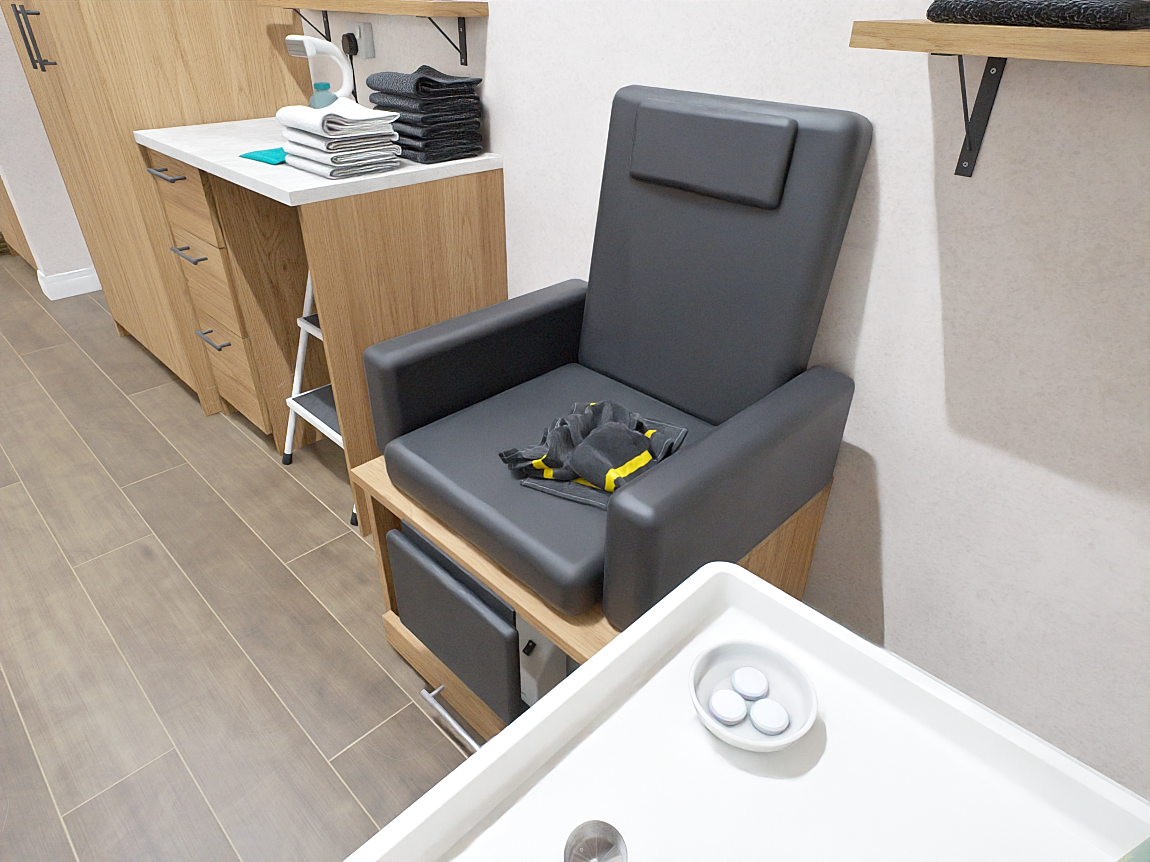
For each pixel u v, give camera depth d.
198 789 1.279
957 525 1.240
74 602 1.659
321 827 1.225
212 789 1.280
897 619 1.404
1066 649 1.185
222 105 2.056
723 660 0.504
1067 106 0.918
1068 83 0.908
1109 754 1.200
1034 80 0.932
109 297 2.763
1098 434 1.033
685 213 1.266
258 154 1.618
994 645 1.276
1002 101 0.965
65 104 2.173
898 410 1.238
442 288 1.739
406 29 1.794
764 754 0.457
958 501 1.223
